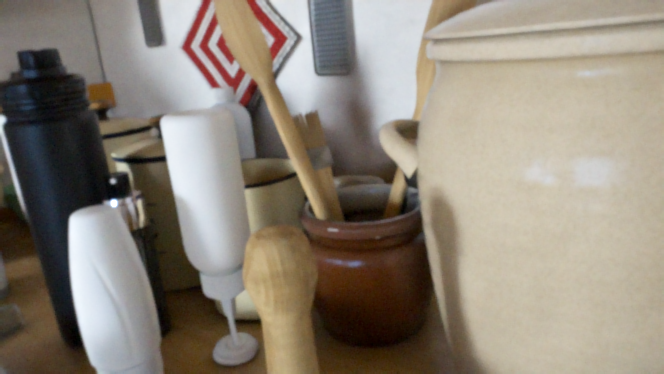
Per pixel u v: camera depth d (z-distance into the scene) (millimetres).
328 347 419
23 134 396
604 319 220
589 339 227
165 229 522
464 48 237
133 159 500
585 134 203
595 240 209
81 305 329
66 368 425
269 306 207
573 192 208
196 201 355
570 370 239
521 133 218
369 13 575
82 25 948
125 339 337
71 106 408
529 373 255
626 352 224
